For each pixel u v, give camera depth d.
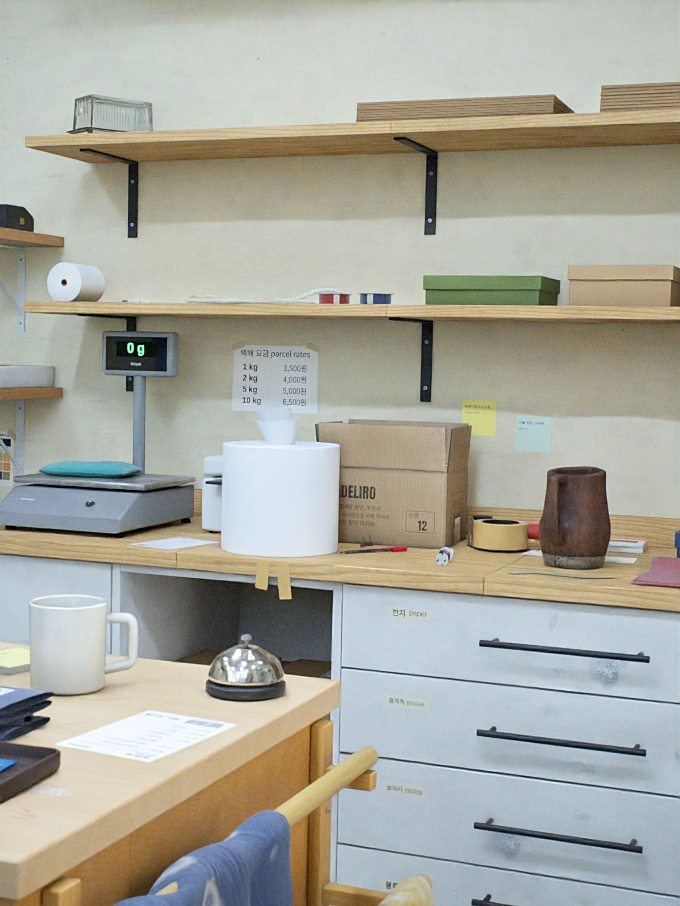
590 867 2.441
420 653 2.534
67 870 1.059
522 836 2.483
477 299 2.807
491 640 2.454
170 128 3.285
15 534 2.883
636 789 2.405
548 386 2.991
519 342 3.009
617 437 2.944
